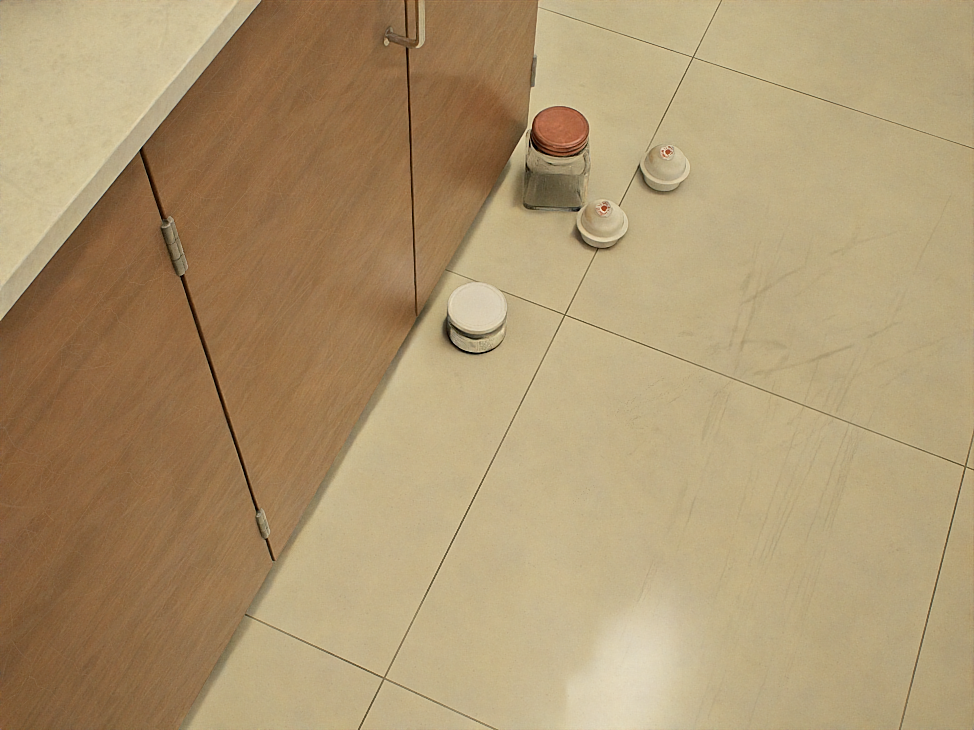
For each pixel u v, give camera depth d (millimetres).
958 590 1516
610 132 1926
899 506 1578
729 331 1722
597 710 1421
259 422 1195
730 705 1429
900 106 1976
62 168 734
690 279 1771
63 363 801
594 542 1538
